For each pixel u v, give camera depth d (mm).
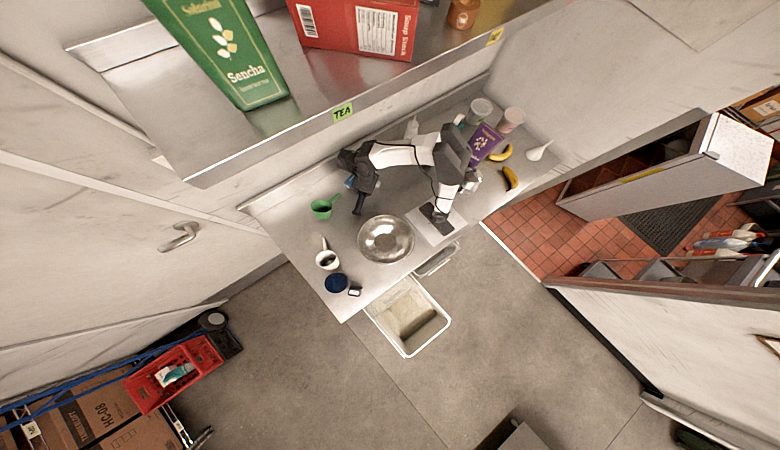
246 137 256
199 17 171
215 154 247
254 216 727
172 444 1105
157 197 466
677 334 1040
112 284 635
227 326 1423
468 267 1661
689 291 889
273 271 1541
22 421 736
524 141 901
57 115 277
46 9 213
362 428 1347
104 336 858
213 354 1224
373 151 422
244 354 1398
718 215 1969
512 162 870
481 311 1585
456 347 1509
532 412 1444
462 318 1562
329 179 788
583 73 664
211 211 607
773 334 743
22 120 264
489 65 848
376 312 1001
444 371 1465
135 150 364
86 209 408
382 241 744
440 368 1468
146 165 396
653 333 1151
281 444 1295
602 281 1255
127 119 323
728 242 1678
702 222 1936
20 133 271
